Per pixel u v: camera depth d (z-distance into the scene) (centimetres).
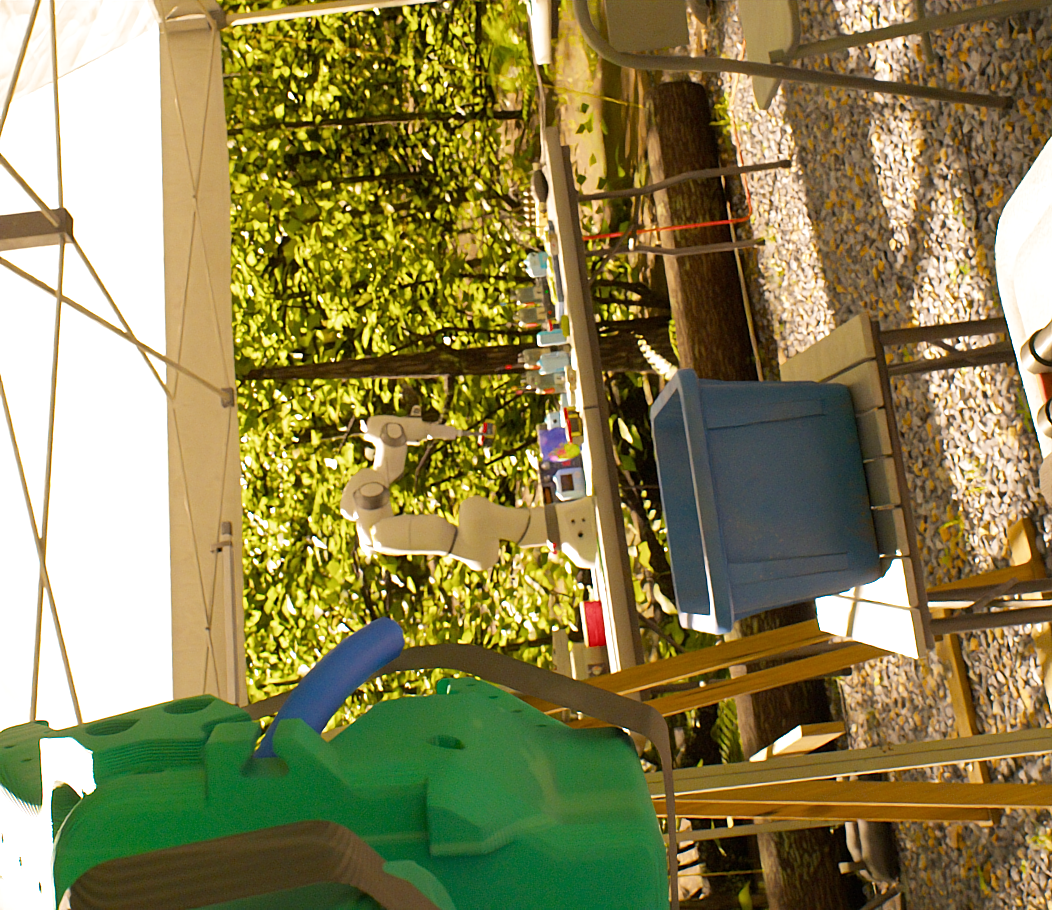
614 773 17.1
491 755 16.6
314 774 15.5
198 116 554.2
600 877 15.5
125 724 17.7
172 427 505.3
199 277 527.9
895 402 370.9
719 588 198.4
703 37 597.1
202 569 485.2
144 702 455.9
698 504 201.5
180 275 528.2
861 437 206.3
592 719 341.2
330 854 11.8
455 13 1205.4
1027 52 258.6
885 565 201.2
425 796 15.5
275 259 926.8
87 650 440.4
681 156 579.4
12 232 364.0
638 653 401.9
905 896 417.5
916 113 325.9
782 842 486.7
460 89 1272.8
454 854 15.2
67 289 476.7
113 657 449.0
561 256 443.8
